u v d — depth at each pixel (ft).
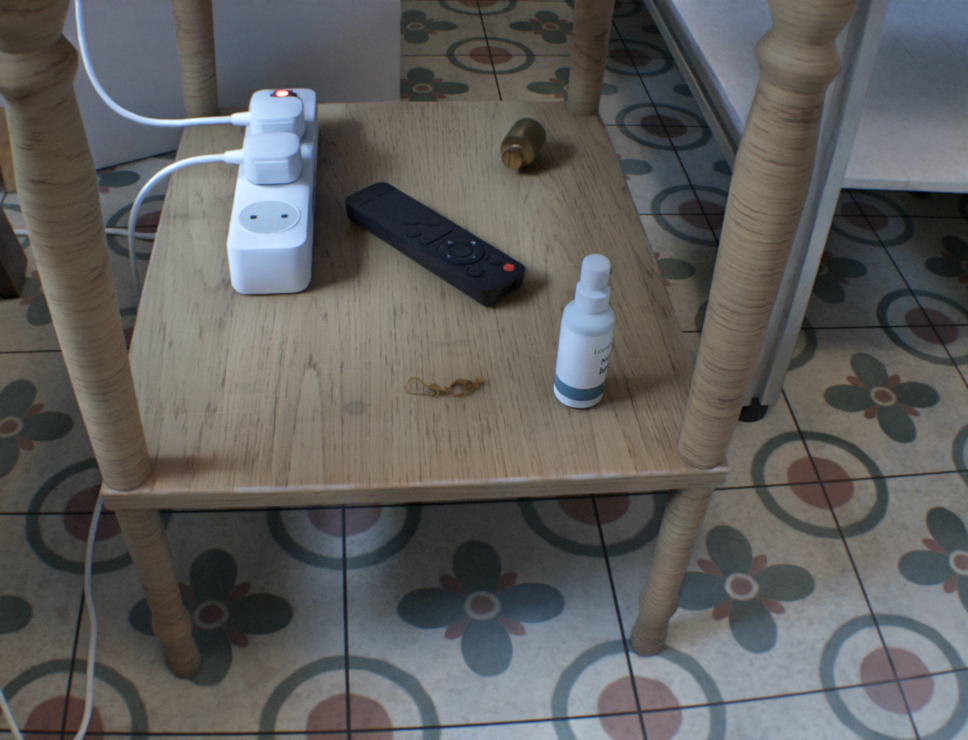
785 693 2.369
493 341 2.221
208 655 2.371
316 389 2.087
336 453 1.963
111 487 1.860
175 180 2.629
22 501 2.670
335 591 2.536
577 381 2.031
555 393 2.099
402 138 2.824
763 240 1.612
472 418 2.050
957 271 3.690
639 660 2.430
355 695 2.322
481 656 2.421
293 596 2.516
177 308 2.251
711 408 1.872
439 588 2.561
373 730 2.258
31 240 1.495
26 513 2.641
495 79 4.562
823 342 3.338
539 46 4.844
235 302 2.275
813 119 1.484
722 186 4.005
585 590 2.578
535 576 2.603
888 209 3.972
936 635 2.497
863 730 2.292
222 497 1.889
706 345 1.807
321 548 2.631
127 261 3.470
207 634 2.415
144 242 3.554
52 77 1.308
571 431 2.037
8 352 3.102
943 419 3.095
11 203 3.710
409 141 2.814
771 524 2.760
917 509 2.816
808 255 2.647
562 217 2.578
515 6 5.192
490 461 1.969
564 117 2.958
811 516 2.786
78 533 2.607
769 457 2.945
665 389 2.139
